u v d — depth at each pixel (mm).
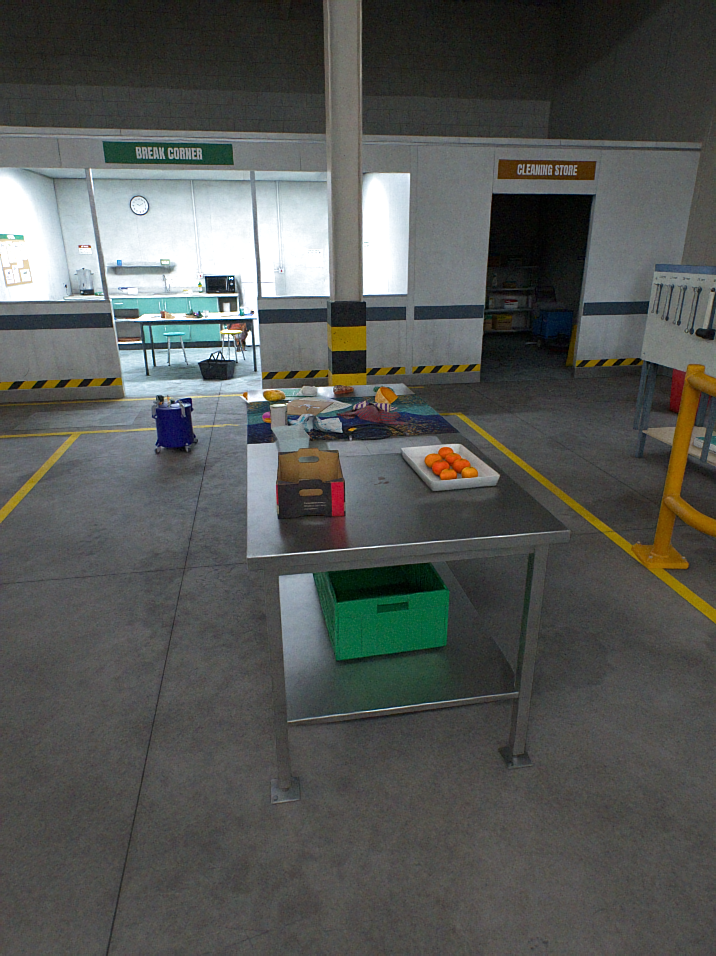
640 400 4764
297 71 9795
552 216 10773
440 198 6888
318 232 10696
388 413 2790
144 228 10214
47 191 9454
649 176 7196
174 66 9494
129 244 10261
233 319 8162
